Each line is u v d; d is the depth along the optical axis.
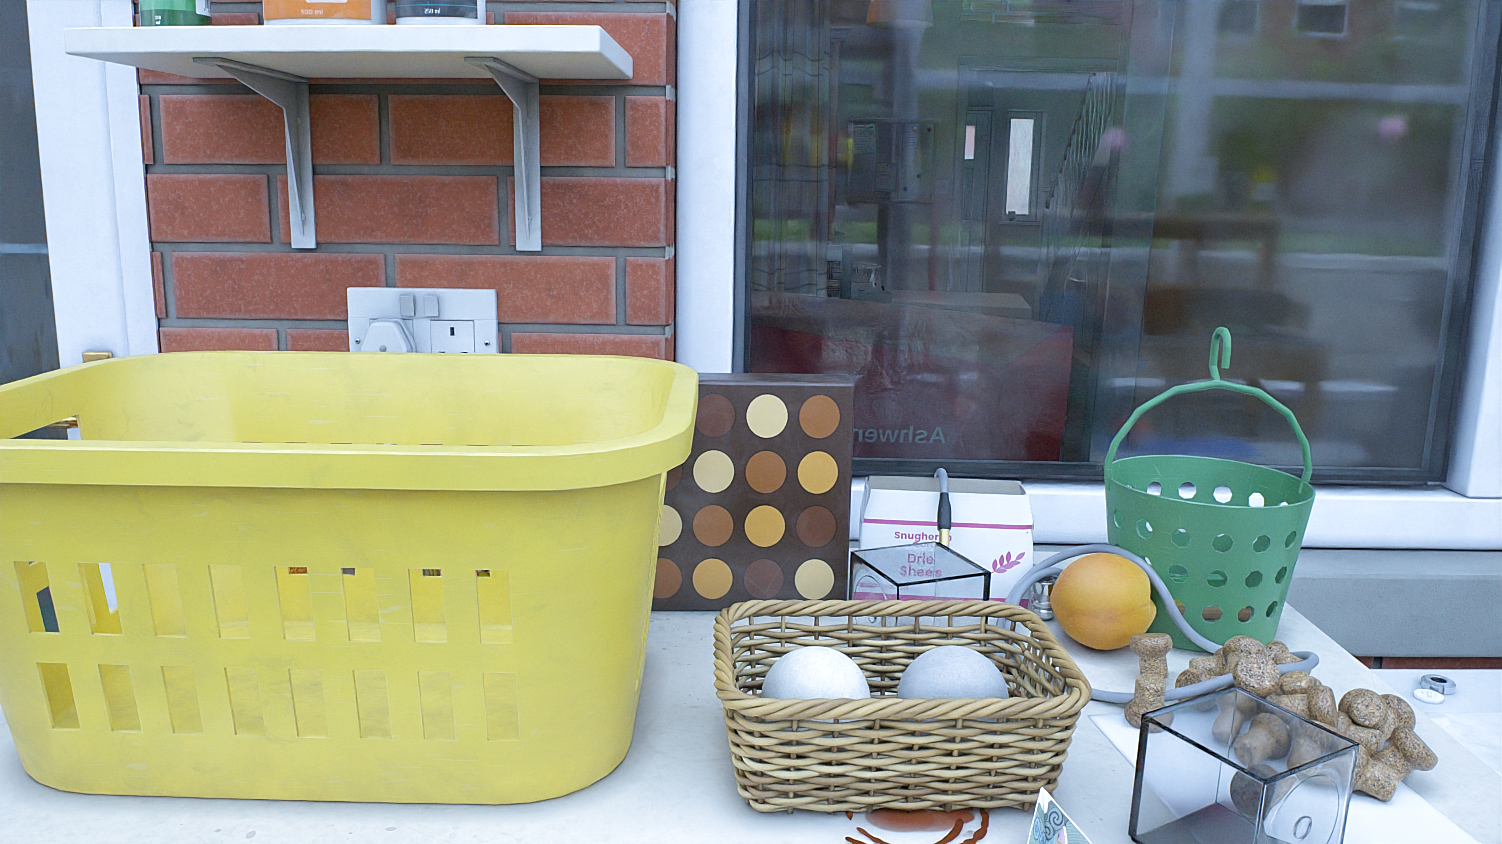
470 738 0.605
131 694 0.735
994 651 0.733
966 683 0.639
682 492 0.894
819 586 0.914
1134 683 0.791
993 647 0.733
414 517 0.563
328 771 0.611
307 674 0.774
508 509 0.563
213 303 1.055
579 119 1.012
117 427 0.796
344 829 0.594
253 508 0.561
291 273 1.047
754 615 0.727
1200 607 0.834
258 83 0.931
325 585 0.575
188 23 0.868
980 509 0.916
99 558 0.569
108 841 0.574
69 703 0.710
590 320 1.050
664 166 1.021
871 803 0.611
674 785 0.647
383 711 0.722
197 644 0.585
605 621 0.607
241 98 1.014
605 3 0.994
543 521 0.567
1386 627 1.078
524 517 0.565
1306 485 0.872
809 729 0.594
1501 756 0.799
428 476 0.540
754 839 0.594
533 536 0.569
